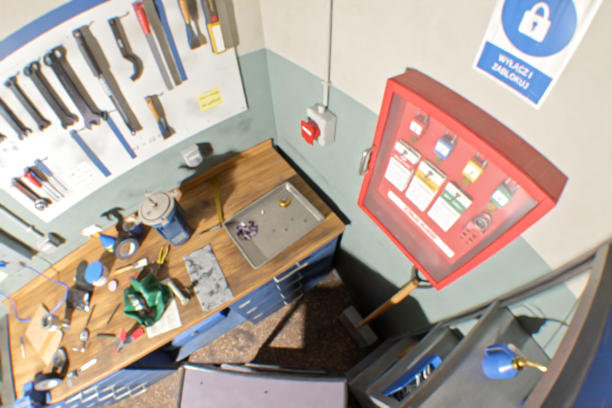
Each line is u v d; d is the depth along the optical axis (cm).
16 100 53.7
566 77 24.7
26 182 72.8
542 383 20.2
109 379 96.5
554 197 29.5
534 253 44.5
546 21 22.6
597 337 19.9
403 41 48.3
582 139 26.8
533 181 31.3
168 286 104.2
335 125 90.8
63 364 82.5
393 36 49.6
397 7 43.8
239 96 112.1
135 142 96.4
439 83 46.5
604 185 25.8
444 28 38.5
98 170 93.1
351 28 58.2
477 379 48.6
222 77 99.9
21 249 85.6
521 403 42.3
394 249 100.7
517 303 53.9
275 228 119.3
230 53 93.5
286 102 114.7
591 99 22.7
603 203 26.9
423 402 47.8
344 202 119.0
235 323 161.5
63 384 78.3
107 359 86.8
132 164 102.6
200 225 122.6
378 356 149.4
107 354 88.1
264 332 175.3
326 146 105.9
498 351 47.4
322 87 85.0
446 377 50.3
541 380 20.8
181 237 104.1
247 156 143.8
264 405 67.4
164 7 65.8
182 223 110.7
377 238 108.8
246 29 90.2
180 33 76.0
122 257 108.8
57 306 98.8
